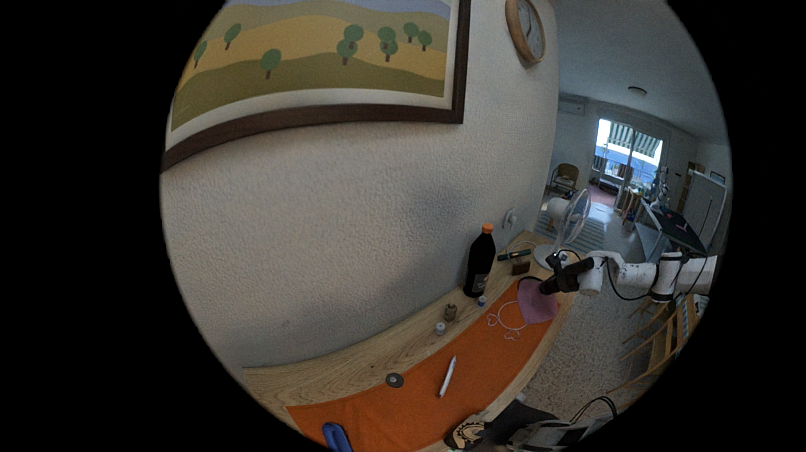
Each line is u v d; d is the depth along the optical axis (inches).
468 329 17.88
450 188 17.41
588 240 84.02
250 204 5.86
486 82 16.42
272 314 6.86
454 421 5.80
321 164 8.85
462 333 17.32
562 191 160.47
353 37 7.05
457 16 10.90
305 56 5.71
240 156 4.90
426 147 13.97
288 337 7.74
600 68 53.15
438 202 16.83
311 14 4.52
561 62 66.33
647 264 8.47
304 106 6.56
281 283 7.76
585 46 41.20
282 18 3.35
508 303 21.59
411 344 15.40
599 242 80.65
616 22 17.41
